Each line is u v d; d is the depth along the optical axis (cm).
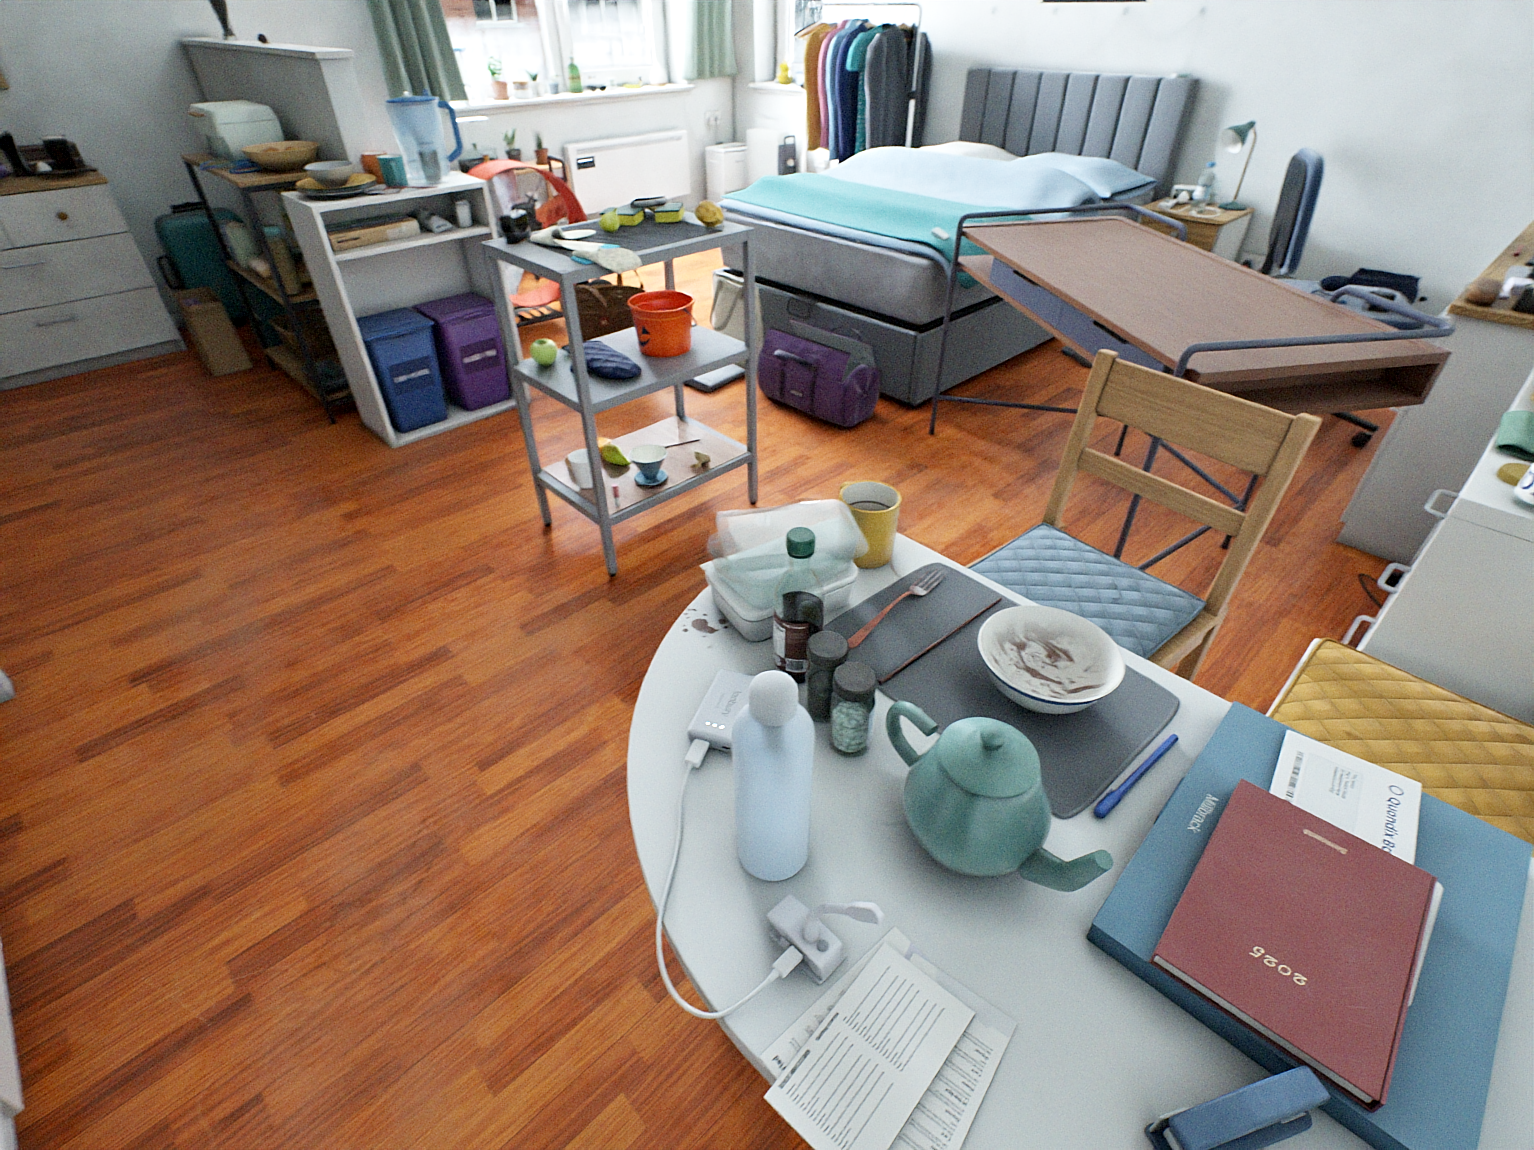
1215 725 80.6
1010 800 60.5
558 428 303.5
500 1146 113.2
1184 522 246.0
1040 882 61.6
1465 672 125.4
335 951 136.7
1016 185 330.1
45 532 246.2
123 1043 124.8
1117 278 206.8
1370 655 128.9
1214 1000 55.8
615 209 197.8
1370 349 164.1
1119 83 379.1
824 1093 53.3
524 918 141.3
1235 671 191.6
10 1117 108.4
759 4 528.6
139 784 166.3
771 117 556.9
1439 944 59.3
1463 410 201.5
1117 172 369.6
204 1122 115.9
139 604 216.3
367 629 206.9
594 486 206.6
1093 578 144.1
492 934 138.9
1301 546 234.8
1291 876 61.7
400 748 173.8
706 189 593.9
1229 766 73.1
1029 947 62.0
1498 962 58.1
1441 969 57.7
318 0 384.2
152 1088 119.6
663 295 223.3
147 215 374.8
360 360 272.4
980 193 337.4
